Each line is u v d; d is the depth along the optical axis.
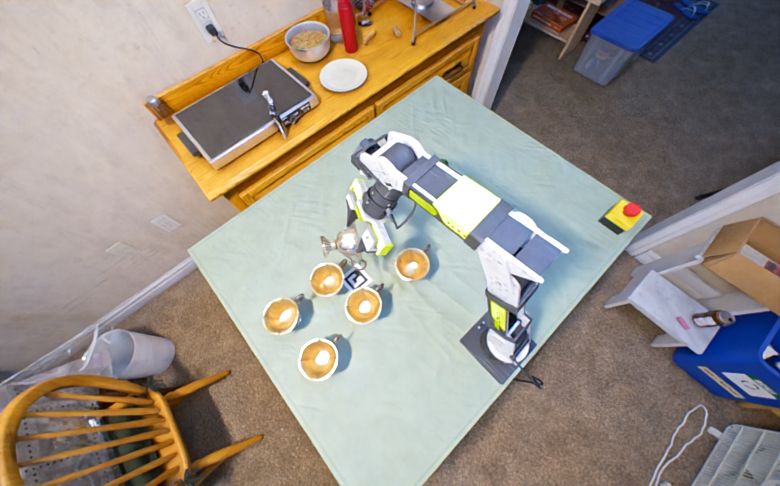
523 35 2.394
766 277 0.948
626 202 0.797
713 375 1.227
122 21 0.803
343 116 1.061
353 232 0.611
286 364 0.719
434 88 1.088
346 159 0.971
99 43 0.802
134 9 0.802
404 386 0.687
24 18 0.690
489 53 1.466
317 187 0.930
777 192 0.979
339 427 0.659
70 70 0.801
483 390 0.676
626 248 1.593
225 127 0.905
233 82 0.989
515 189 0.893
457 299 0.764
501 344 0.582
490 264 0.377
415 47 1.100
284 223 0.882
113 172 1.051
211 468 1.132
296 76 1.005
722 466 1.137
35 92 0.785
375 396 0.681
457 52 1.230
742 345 1.107
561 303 0.748
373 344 0.728
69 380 0.746
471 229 0.358
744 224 1.045
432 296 0.771
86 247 1.175
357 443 0.645
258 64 1.094
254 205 0.913
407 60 1.072
